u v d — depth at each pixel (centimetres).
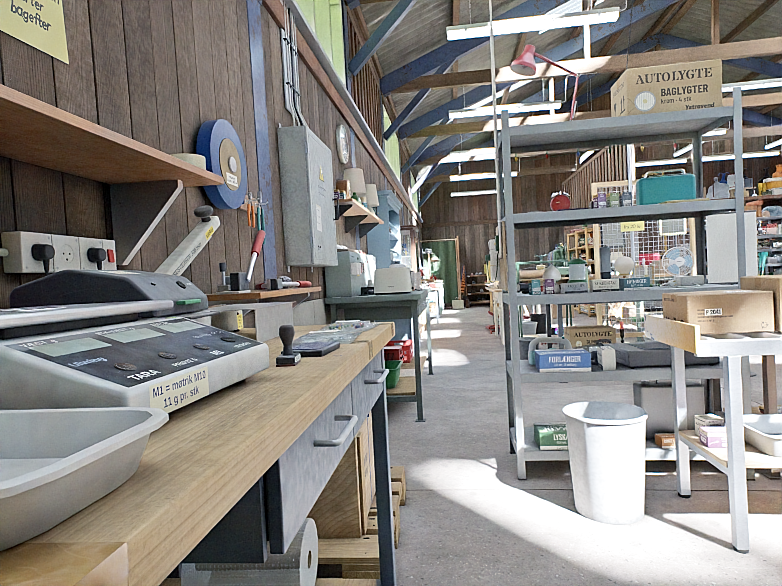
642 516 217.3
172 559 31.9
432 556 196.1
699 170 287.2
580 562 187.6
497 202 262.5
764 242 1127.7
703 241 286.2
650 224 1589.8
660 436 259.3
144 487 35.1
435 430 352.1
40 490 27.8
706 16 1135.2
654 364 258.3
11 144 104.1
